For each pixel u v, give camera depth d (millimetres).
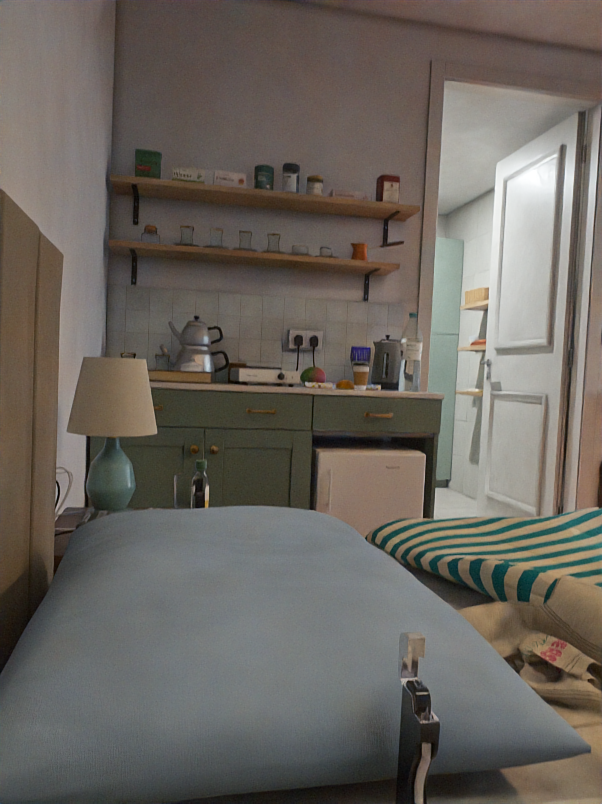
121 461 1552
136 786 450
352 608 590
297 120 2846
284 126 2836
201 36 2744
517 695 545
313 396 2393
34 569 1050
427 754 437
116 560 683
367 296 2949
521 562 1027
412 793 454
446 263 5310
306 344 2855
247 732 475
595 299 3176
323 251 2774
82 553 786
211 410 2315
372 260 2951
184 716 472
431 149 2963
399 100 2933
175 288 2782
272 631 550
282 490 2392
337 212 2856
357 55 2883
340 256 2920
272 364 2874
